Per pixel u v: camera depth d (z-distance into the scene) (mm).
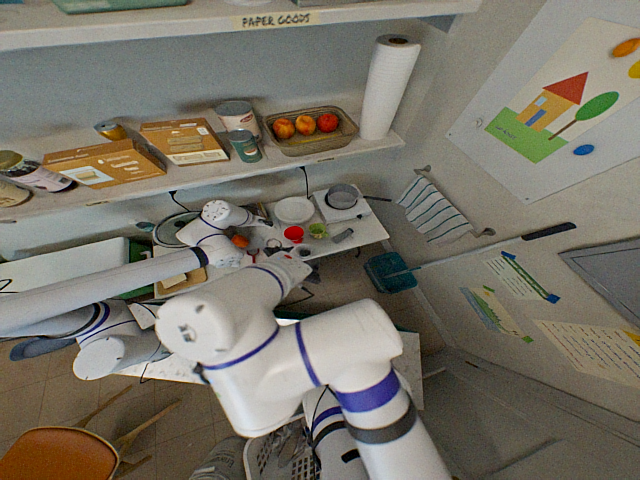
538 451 589
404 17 337
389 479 201
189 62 492
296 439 1098
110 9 276
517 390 845
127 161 506
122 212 945
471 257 910
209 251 614
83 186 557
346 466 452
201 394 1286
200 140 524
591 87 408
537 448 606
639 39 340
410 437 215
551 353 737
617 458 518
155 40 440
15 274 890
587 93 416
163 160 614
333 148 639
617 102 387
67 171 479
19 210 514
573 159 475
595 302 554
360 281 1669
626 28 349
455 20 385
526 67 485
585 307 581
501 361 1005
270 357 237
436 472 207
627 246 431
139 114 570
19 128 521
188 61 489
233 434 1195
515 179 606
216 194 1017
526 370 879
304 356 237
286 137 644
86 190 551
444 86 704
